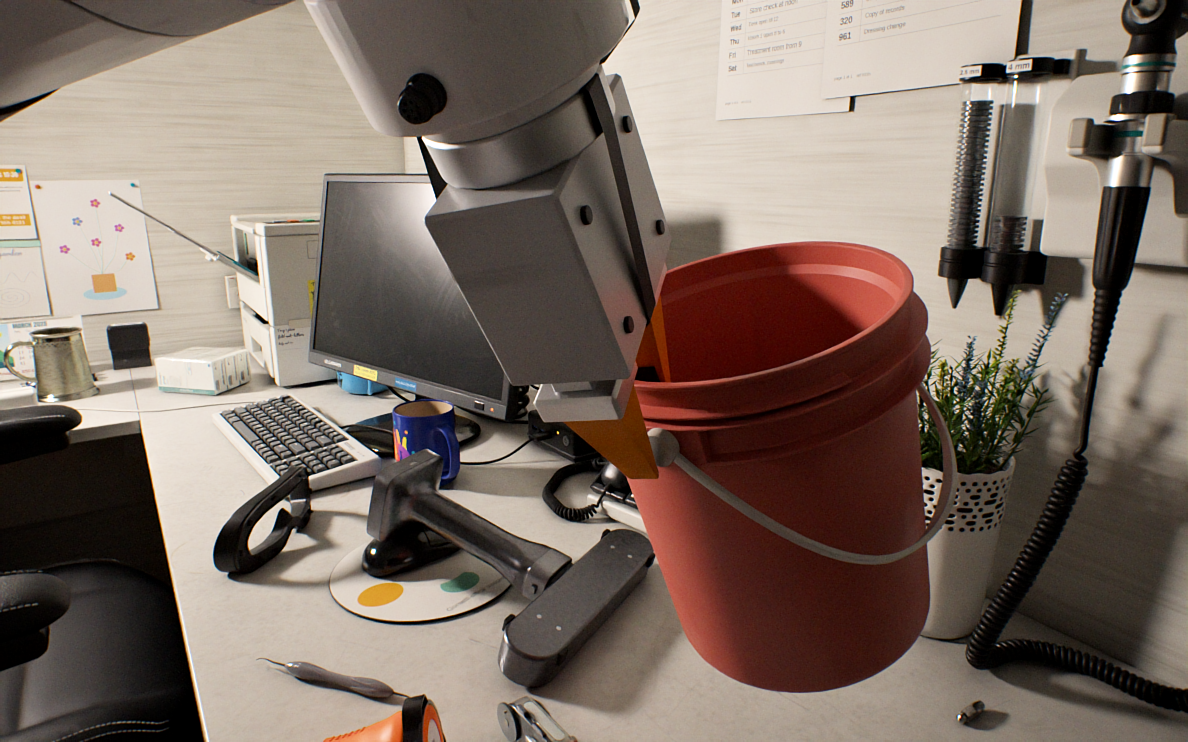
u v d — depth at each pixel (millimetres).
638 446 306
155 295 1723
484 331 265
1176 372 590
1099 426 642
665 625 703
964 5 688
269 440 1119
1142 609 632
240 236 1664
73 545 1737
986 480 629
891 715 586
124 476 1713
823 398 320
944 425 421
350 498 979
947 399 608
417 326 1135
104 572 1129
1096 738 561
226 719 584
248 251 1636
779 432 329
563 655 615
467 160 232
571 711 592
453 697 608
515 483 1025
